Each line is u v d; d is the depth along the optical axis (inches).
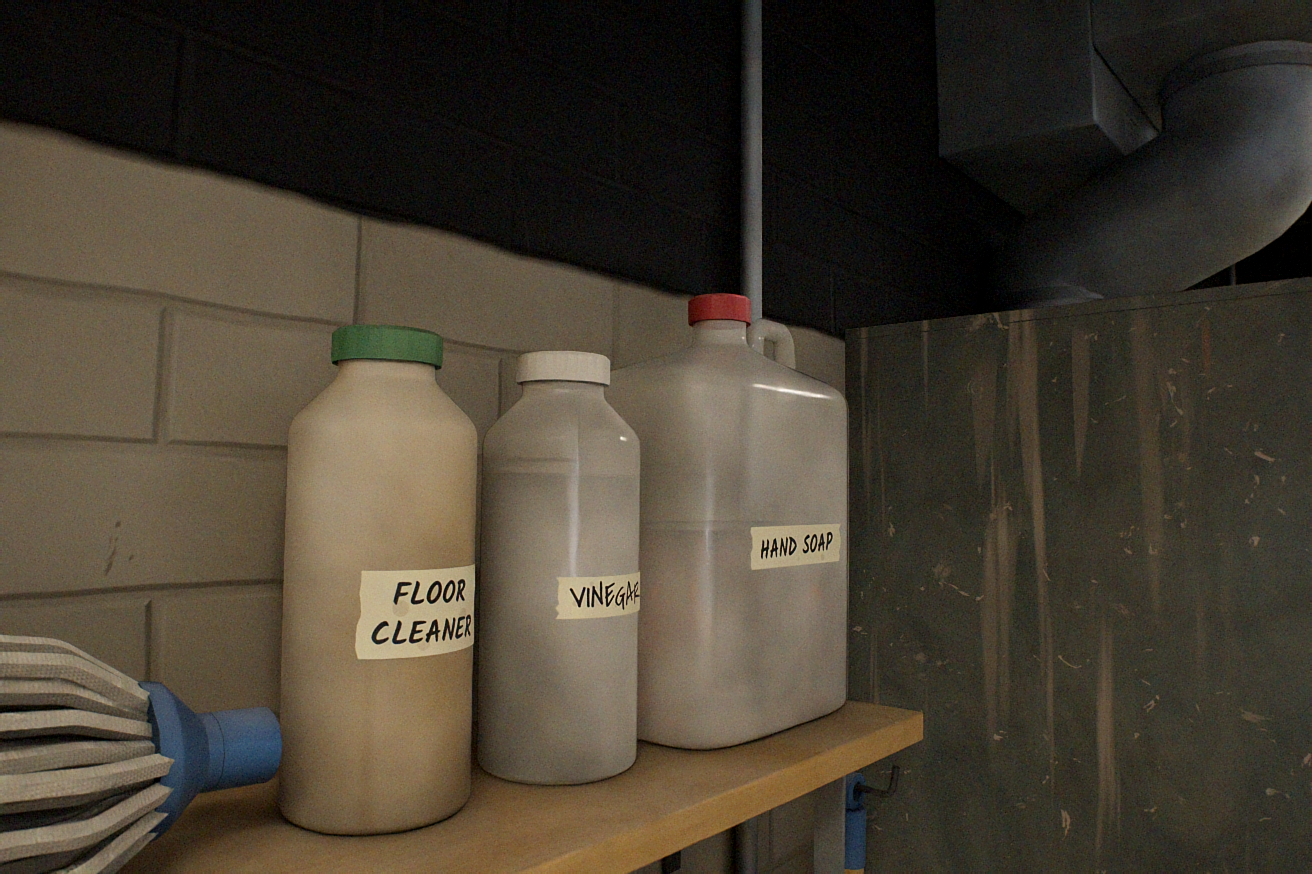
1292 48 40.92
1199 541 29.84
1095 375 32.37
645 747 21.55
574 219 27.27
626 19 29.34
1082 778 31.79
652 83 30.21
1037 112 43.94
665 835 16.91
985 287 51.20
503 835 15.85
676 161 31.01
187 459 18.60
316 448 16.07
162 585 18.13
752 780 19.14
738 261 33.53
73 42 17.12
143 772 11.98
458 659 16.80
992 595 34.37
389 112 22.53
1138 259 44.96
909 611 36.55
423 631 16.09
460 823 16.38
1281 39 40.93
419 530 16.17
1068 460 32.82
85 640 17.01
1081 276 46.45
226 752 13.75
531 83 26.14
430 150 23.43
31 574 16.36
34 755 11.01
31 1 16.57
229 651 19.10
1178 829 29.64
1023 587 33.62
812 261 37.46
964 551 35.20
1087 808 31.60
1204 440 29.92
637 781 18.99
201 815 16.35
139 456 17.89
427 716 16.11
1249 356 29.16
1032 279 47.66
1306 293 28.17
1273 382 28.67
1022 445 33.96
